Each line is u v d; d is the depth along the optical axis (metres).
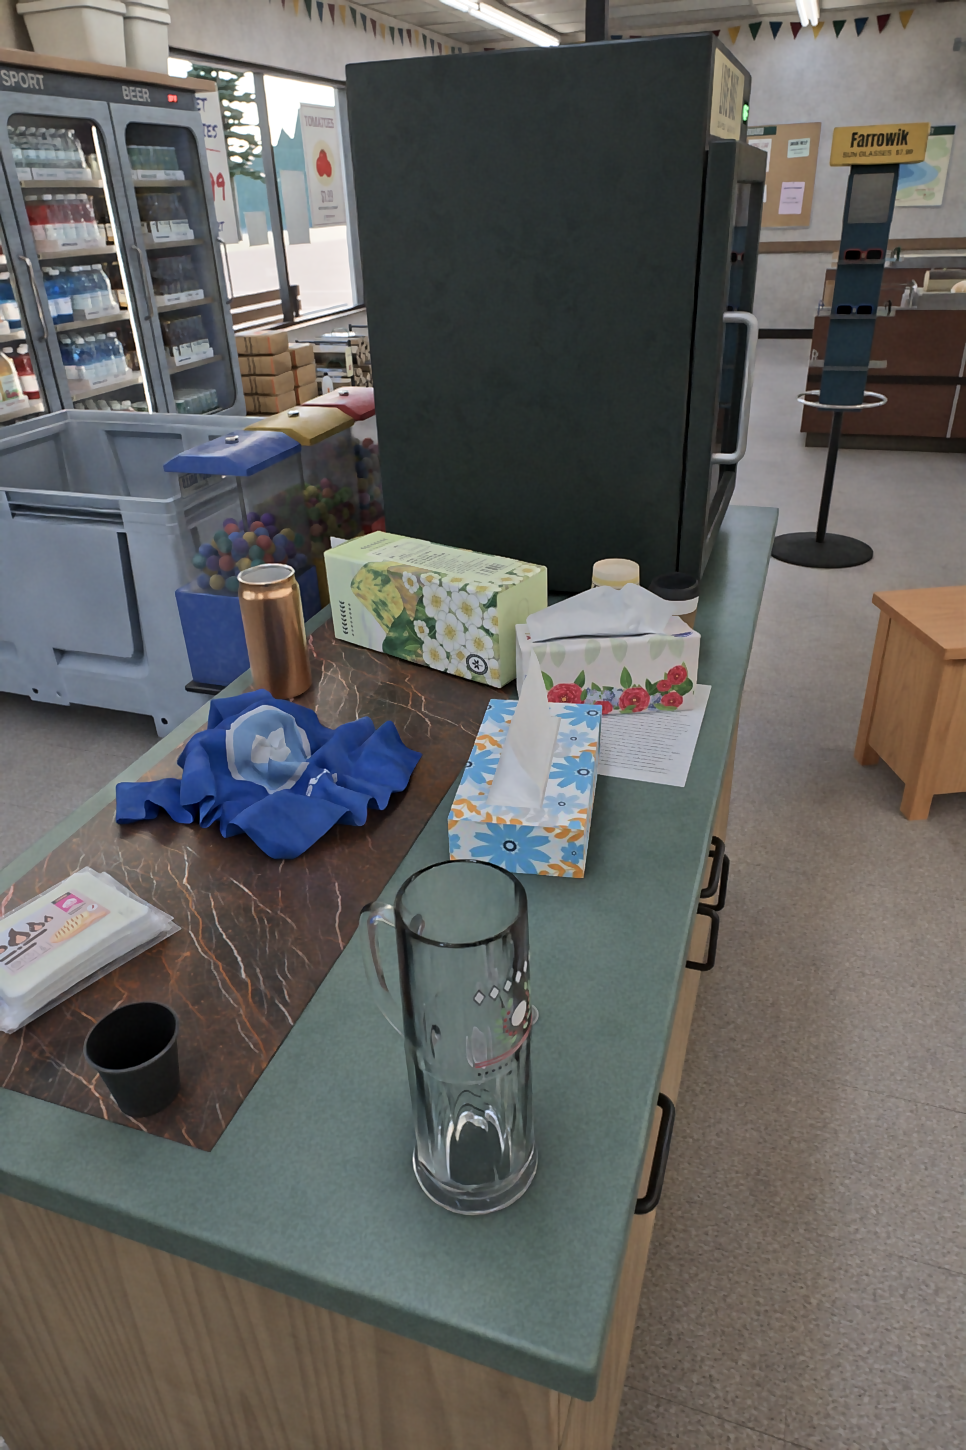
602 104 1.109
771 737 2.789
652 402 1.251
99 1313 0.724
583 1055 0.674
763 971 1.959
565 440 1.314
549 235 1.195
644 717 1.102
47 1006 0.732
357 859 0.882
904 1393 1.269
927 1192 1.519
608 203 1.156
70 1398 0.839
